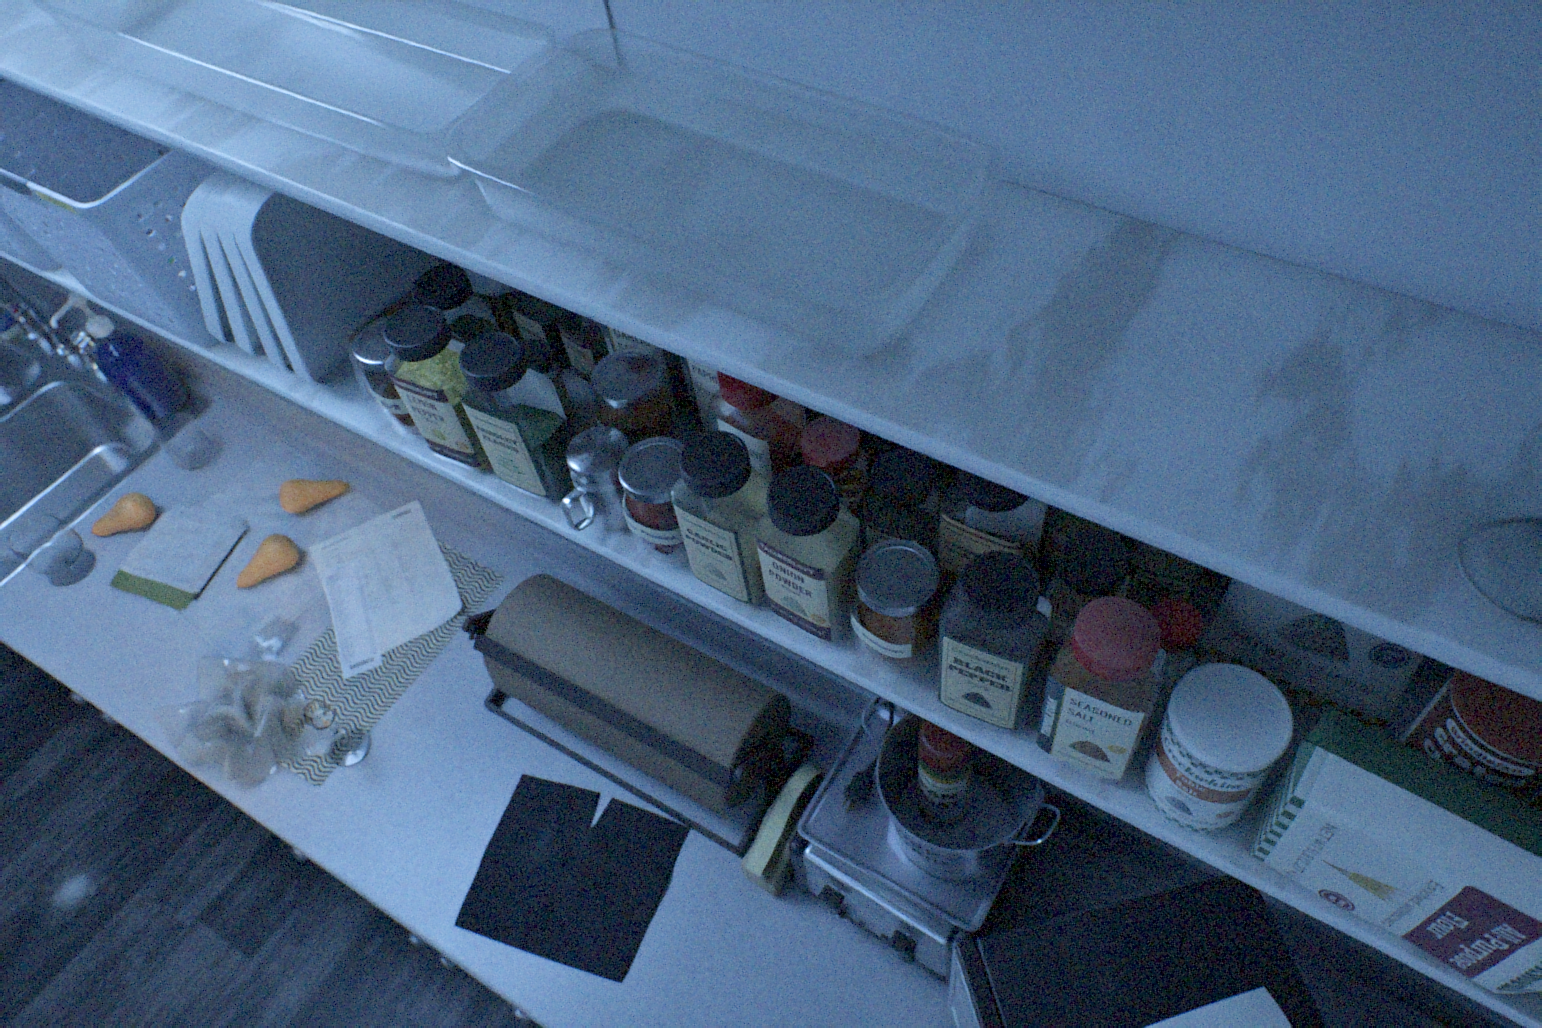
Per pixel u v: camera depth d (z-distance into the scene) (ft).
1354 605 2.076
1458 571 2.097
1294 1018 4.024
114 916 8.762
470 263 2.916
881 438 4.024
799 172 2.980
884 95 2.894
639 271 2.801
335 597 6.691
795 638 3.633
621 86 3.292
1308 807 2.723
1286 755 3.265
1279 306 2.535
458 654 6.382
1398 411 2.330
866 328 2.612
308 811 5.893
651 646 5.506
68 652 6.632
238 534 6.993
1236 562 2.158
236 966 8.442
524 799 5.803
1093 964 4.184
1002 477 2.350
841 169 2.972
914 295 2.663
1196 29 2.337
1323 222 2.500
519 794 5.822
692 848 5.588
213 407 7.746
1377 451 2.274
